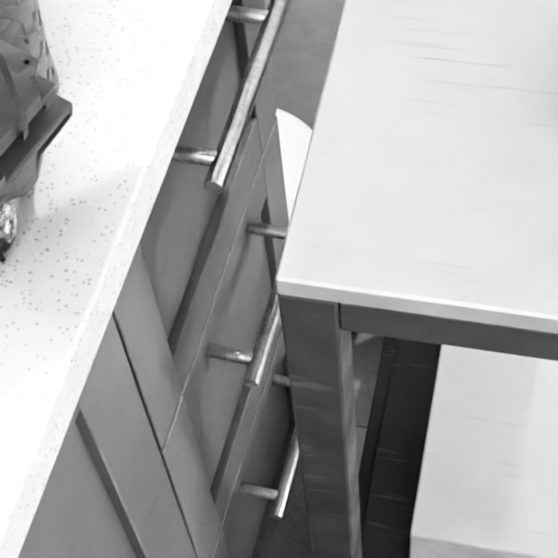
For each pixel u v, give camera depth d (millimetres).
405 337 690
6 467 563
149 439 814
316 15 1448
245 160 929
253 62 751
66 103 575
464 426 1151
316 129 717
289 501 1469
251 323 1084
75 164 652
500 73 729
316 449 830
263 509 1295
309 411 786
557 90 719
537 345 669
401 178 694
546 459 1128
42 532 677
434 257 665
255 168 964
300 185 696
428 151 702
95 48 694
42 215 636
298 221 683
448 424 1153
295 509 1464
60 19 708
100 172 648
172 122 676
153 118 664
